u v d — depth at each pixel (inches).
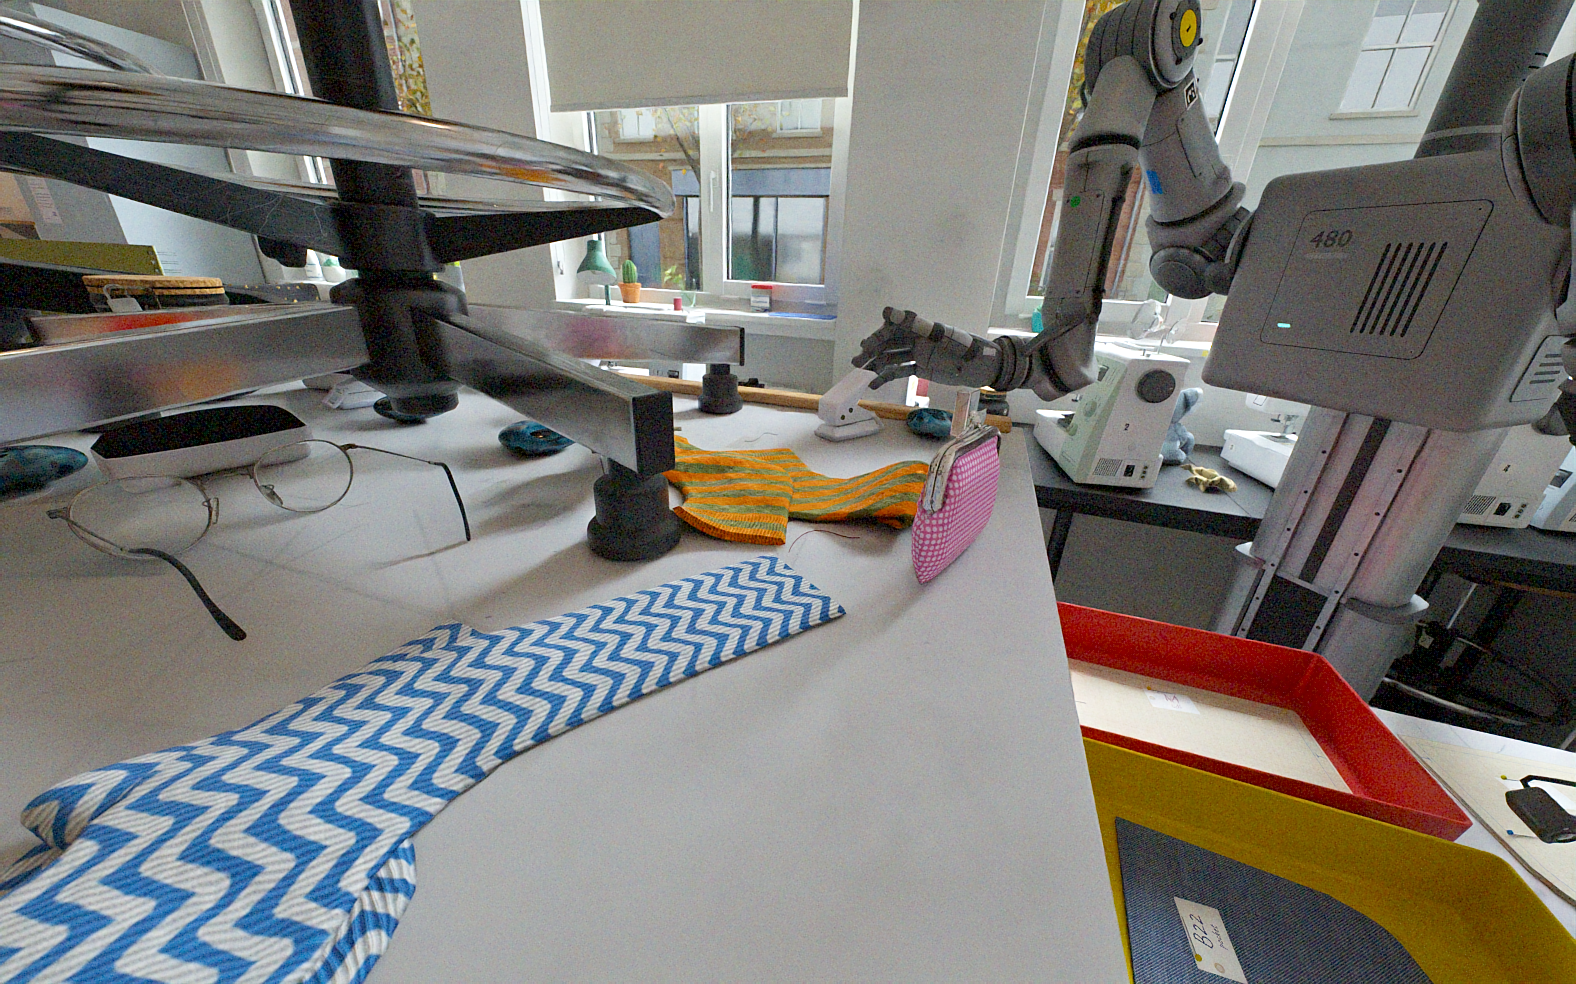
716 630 9.51
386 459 17.14
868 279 69.33
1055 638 9.98
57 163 10.01
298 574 10.87
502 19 73.34
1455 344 19.77
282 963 4.60
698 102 70.44
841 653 9.33
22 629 8.99
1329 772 19.53
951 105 59.88
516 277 87.47
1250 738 20.86
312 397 23.94
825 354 80.29
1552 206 11.84
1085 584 73.88
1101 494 45.59
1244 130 57.62
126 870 4.91
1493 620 56.94
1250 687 23.83
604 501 11.50
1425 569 27.83
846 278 70.20
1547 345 19.01
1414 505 26.48
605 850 6.02
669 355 22.29
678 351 22.45
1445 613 51.08
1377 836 15.61
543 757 7.12
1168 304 65.55
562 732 7.51
